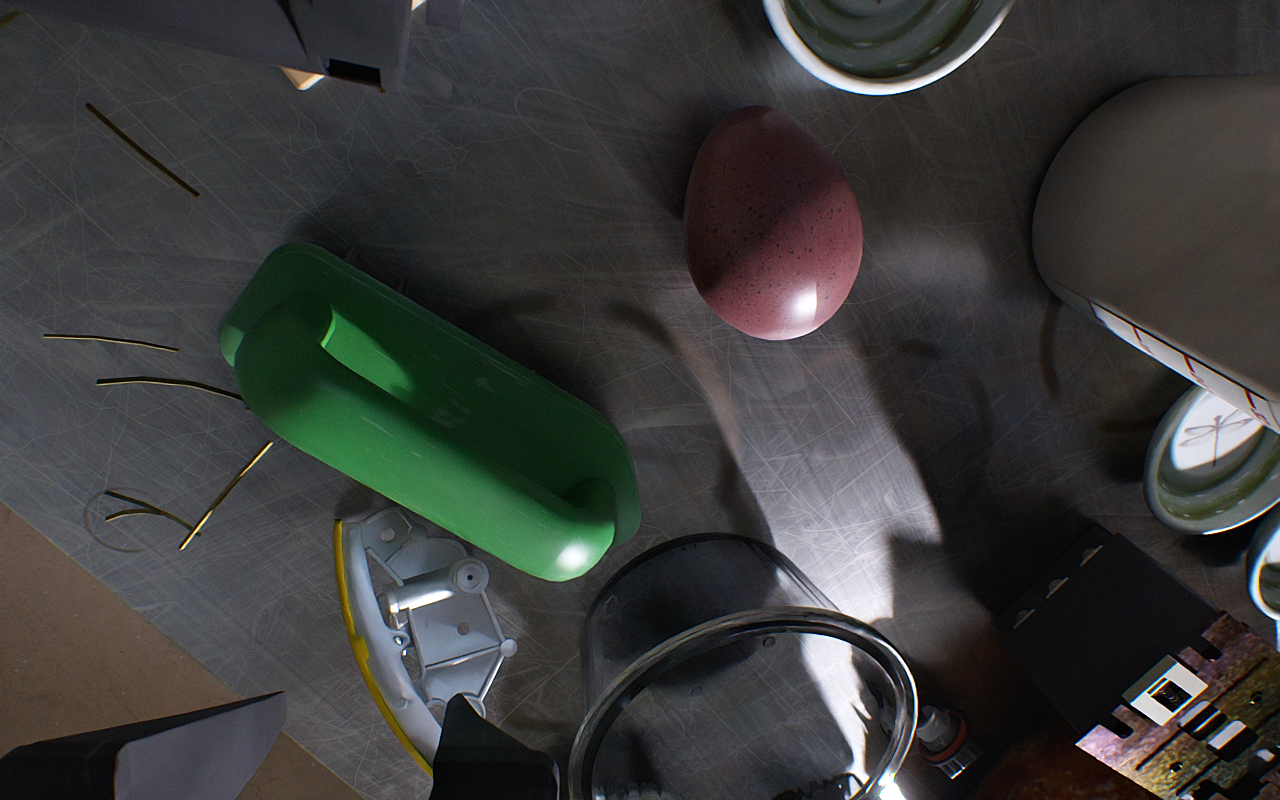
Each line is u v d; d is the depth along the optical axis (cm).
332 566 33.0
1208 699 32.9
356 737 37.2
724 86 27.7
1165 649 32.8
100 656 136.2
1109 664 34.2
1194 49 30.4
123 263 26.4
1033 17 28.7
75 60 23.8
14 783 18.3
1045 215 31.0
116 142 24.9
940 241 31.9
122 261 26.4
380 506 32.2
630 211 28.9
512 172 27.6
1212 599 44.8
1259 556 40.3
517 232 28.5
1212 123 23.9
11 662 133.5
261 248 27.1
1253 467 39.2
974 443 36.7
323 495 31.5
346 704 36.2
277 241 27.1
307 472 30.9
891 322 33.0
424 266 28.4
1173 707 32.1
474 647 32.6
